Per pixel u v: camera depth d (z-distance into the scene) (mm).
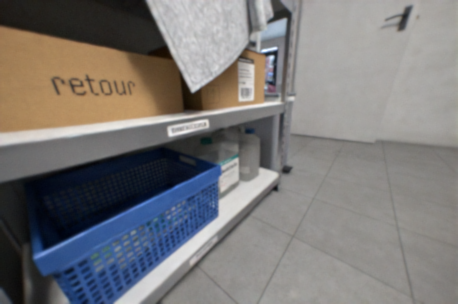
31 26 455
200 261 538
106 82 304
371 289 457
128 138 272
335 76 1683
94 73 289
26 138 198
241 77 582
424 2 1377
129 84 334
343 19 1538
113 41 584
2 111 227
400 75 1545
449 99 1427
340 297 439
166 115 400
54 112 261
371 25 1446
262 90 706
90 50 281
